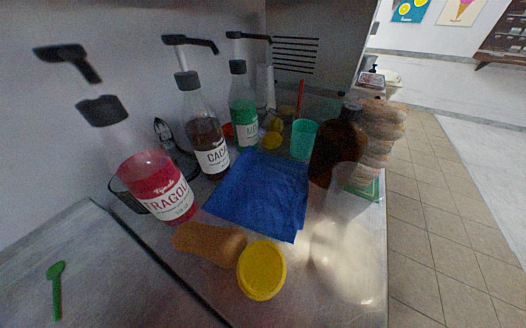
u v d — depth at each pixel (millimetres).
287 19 457
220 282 236
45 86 212
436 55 2368
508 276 953
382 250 272
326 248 274
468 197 1428
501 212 1305
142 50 299
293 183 380
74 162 265
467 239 1139
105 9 238
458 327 789
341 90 498
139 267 248
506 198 1415
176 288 229
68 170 261
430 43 2331
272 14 468
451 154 1915
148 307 212
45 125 223
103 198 321
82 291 221
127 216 313
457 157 1872
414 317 826
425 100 2758
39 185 236
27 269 234
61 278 231
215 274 244
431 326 796
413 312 842
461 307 850
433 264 1019
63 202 267
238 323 202
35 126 215
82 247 267
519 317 803
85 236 281
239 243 233
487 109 2418
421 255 1062
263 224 304
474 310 838
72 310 205
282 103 613
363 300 221
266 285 188
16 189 216
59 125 236
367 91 485
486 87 2290
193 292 251
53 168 244
